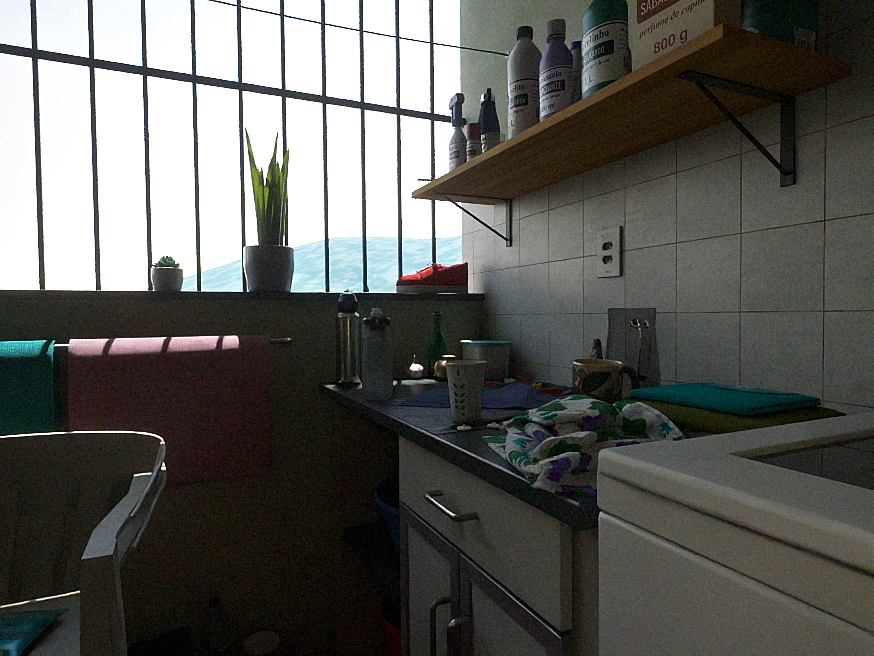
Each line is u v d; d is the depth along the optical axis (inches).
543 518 26.24
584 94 40.85
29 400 51.28
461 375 39.52
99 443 48.80
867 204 33.48
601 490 17.38
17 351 51.14
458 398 39.86
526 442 29.77
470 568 33.09
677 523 14.72
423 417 42.12
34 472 46.63
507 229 69.71
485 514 31.29
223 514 62.68
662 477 14.26
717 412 31.67
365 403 49.36
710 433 31.69
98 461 48.64
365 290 73.91
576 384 42.25
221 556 62.69
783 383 38.40
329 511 67.92
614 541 16.90
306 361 66.30
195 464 57.45
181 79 63.73
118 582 33.66
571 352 59.18
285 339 62.28
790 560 11.99
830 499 11.82
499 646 30.60
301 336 65.98
